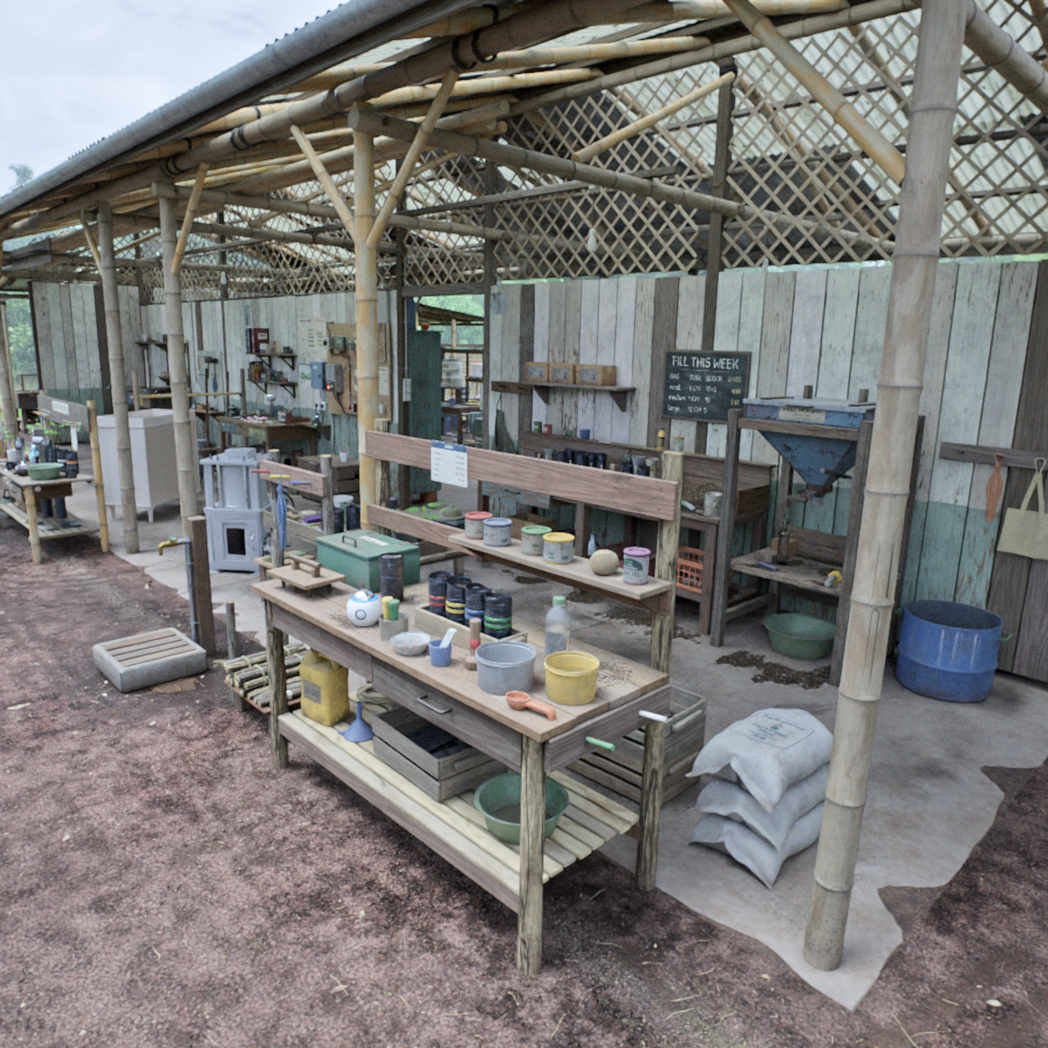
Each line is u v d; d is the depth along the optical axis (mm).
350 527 4468
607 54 4424
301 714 3201
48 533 6144
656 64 5243
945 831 2890
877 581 1968
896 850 2778
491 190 6563
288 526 4618
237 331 10349
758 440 5119
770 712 2917
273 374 9493
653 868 2548
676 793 3081
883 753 3452
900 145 4274
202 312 11069
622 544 5705
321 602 2913
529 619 5049
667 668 2393
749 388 5112
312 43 2641
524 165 3765
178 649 4141
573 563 2470
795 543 4741
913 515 4476
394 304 7763
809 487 4414
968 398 4179
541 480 2596
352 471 8163
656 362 5611
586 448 6021
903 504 1930
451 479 2936
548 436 6279
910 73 4992
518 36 2575
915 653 4035
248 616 4993
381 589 2909
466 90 4908
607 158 7205
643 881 2555
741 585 5213
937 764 3363
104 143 4147
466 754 2634
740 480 5098
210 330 10957
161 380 12574
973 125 3986
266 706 3459
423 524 3109
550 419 6448
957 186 4083
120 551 6414
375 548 3095
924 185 1754
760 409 4296
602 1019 2059
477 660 2208
